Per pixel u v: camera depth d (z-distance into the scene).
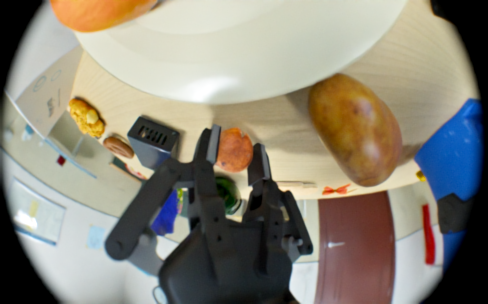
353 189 0.231
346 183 0.202
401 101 0.059
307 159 0.147
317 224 1.075
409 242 0.490
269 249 0.057
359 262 0.675
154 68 0.063
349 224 0.965
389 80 0.053
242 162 0.112
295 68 0.055
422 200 0.609
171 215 0.221
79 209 0.638
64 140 0.579
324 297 0.573
